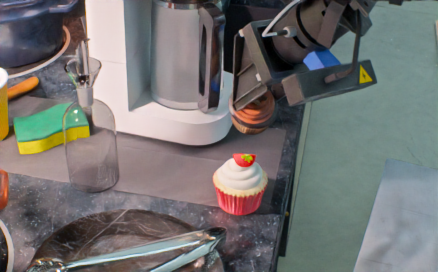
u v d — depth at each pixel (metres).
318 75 0.723
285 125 1.026
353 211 2.223
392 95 2.844
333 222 2.178
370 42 3.257
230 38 1.540
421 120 2.685
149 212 0.838
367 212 2.218
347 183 2.347
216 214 0.858
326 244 2.093
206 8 0.870
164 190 0.894
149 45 1.003
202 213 0.859
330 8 0.694
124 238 0.814
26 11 1.106
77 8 1.377
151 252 0.778
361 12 0.682
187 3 0.882
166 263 0.743
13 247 0.798
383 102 2.796
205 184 0.906
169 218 0.830
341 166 2.428
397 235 0.898
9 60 1.153
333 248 2.077
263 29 0.792
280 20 0.782
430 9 3.632
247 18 1.503
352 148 2.521
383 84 2.920
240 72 0.824
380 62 3.088
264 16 1.491
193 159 0.951
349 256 2.046
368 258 0.862
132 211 0.839
